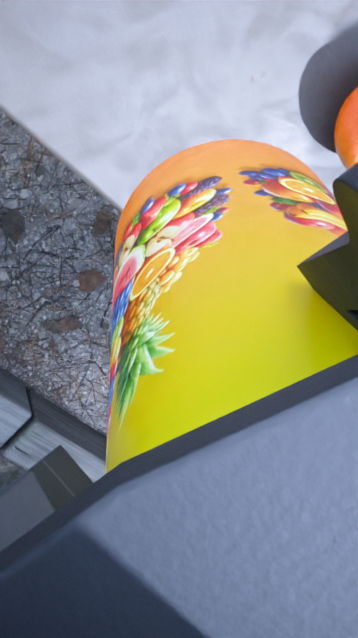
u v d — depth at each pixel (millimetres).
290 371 129
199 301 159
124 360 170
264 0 466
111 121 475
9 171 1462
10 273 1553
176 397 139
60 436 1638
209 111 489
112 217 1561
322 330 138
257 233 175
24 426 1620
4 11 430
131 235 214
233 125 497
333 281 125
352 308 126
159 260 185
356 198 79
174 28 459
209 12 460
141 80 468
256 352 136
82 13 441
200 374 139
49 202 1507
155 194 219
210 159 220
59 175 1492
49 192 1502
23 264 1556
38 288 1589
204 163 219
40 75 451
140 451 138
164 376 147
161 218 203
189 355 146
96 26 447
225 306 153
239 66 480
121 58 459
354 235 91
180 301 164
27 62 445
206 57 472
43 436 1621
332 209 197
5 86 448
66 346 1670
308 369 129
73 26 443
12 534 126
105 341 1691
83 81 459
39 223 1525
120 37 453
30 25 437
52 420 1660
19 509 132
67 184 1500
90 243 1575
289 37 481
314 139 517
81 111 467
